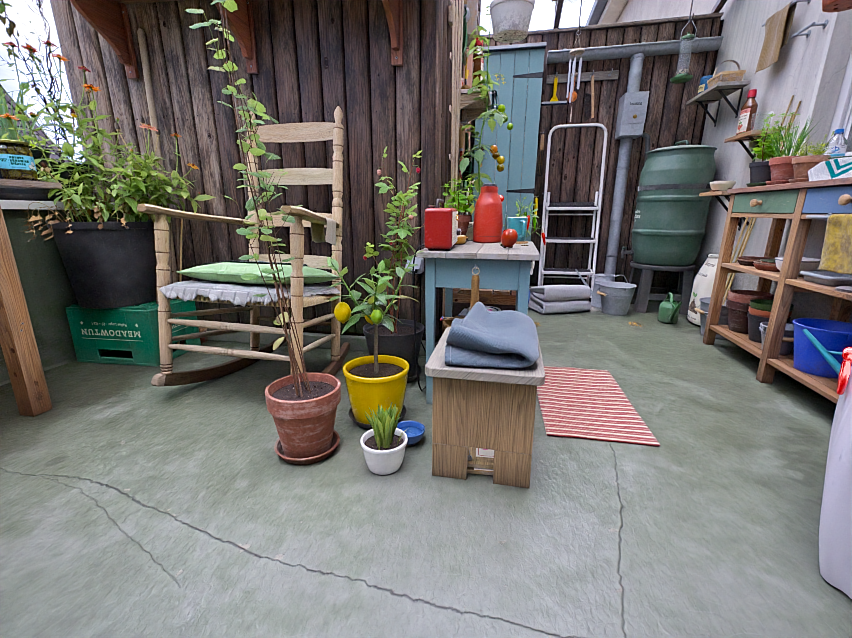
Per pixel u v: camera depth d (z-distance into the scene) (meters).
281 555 0.878
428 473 1.145
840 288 1.405
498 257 1.329
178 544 0.909
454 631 0.724
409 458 1.213
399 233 1.556
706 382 1.764
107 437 1.328
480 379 0.994
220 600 0.782
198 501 1.039
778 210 1.721
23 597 0.797
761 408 1.541
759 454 1.254
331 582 0.816
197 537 0.928
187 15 1.894
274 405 1.123
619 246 3.348
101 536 0.935
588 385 1.715
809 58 2.021
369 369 1.432
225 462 1.195
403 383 1.364
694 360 2.019
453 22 1.751
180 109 2.010
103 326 1.898
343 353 1.920
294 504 1.026
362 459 1.208
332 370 1.766
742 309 2.035
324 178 1.784
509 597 0.787
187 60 1.950
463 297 1.989
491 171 3.063
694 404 1.565
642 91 2.890
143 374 1.821
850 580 0.790
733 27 2.758
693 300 2.632
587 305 2.927
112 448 1.268
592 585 0.814
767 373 1.752
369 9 1.745
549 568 0.850
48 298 1.867
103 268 1.796
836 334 1.486
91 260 1.774
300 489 1.080
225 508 1.014
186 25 1.907
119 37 1.918
